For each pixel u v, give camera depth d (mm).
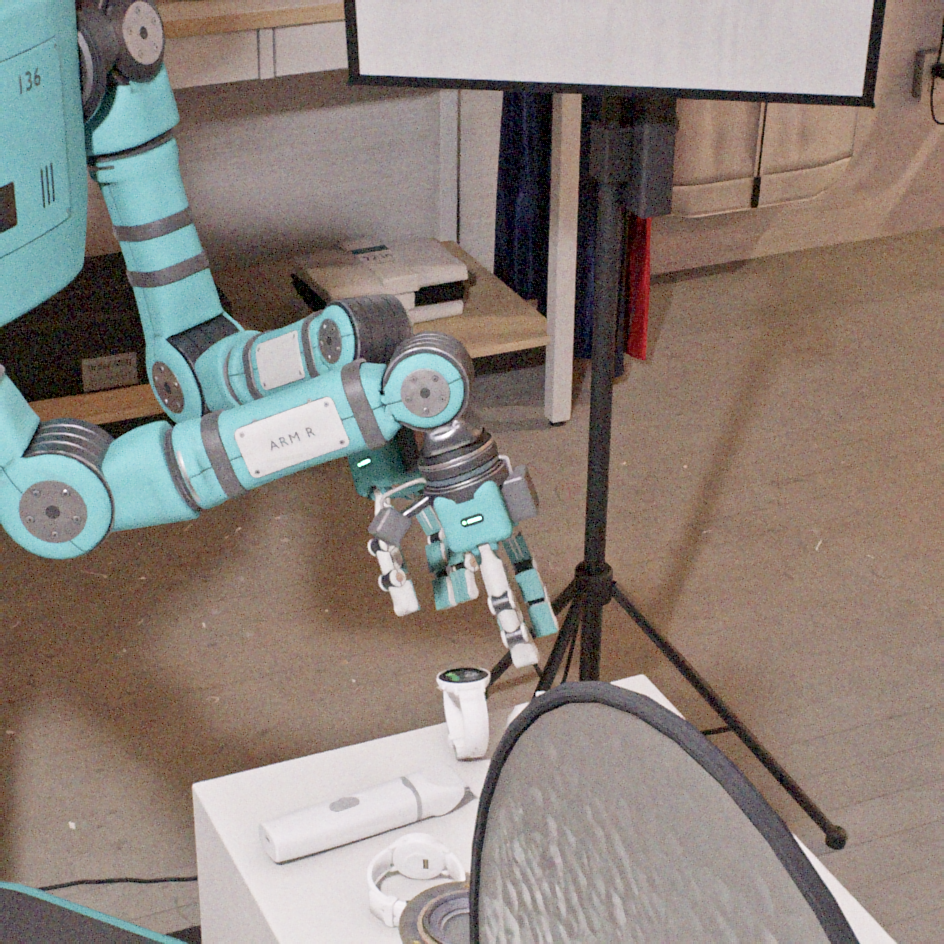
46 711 3283
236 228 4414
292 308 4217
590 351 4345
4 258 1794
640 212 2578
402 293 4103
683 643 3476
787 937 966
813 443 4130
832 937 920
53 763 3160
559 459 4060
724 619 3544
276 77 4309
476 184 4605
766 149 4709
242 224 4416
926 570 3694
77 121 1877
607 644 3471
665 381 4378
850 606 3584
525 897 1266
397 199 4541
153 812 3056
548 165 4308
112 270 4022
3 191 1770
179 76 3558
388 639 3480
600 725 1119
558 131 3914
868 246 5067
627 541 3778
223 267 4440
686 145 4622
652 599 3600
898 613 3565
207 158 4322
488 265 4704
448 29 2301
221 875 1691
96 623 3515
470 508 1651
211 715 3278
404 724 3261
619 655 3442
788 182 4778
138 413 3811
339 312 1778
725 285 4841
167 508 1672
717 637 3493
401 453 1761
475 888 1338
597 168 2579
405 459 1758
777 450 4102
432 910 1504
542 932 1250
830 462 4058
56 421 1706
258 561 3704
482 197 4625
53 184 1837
